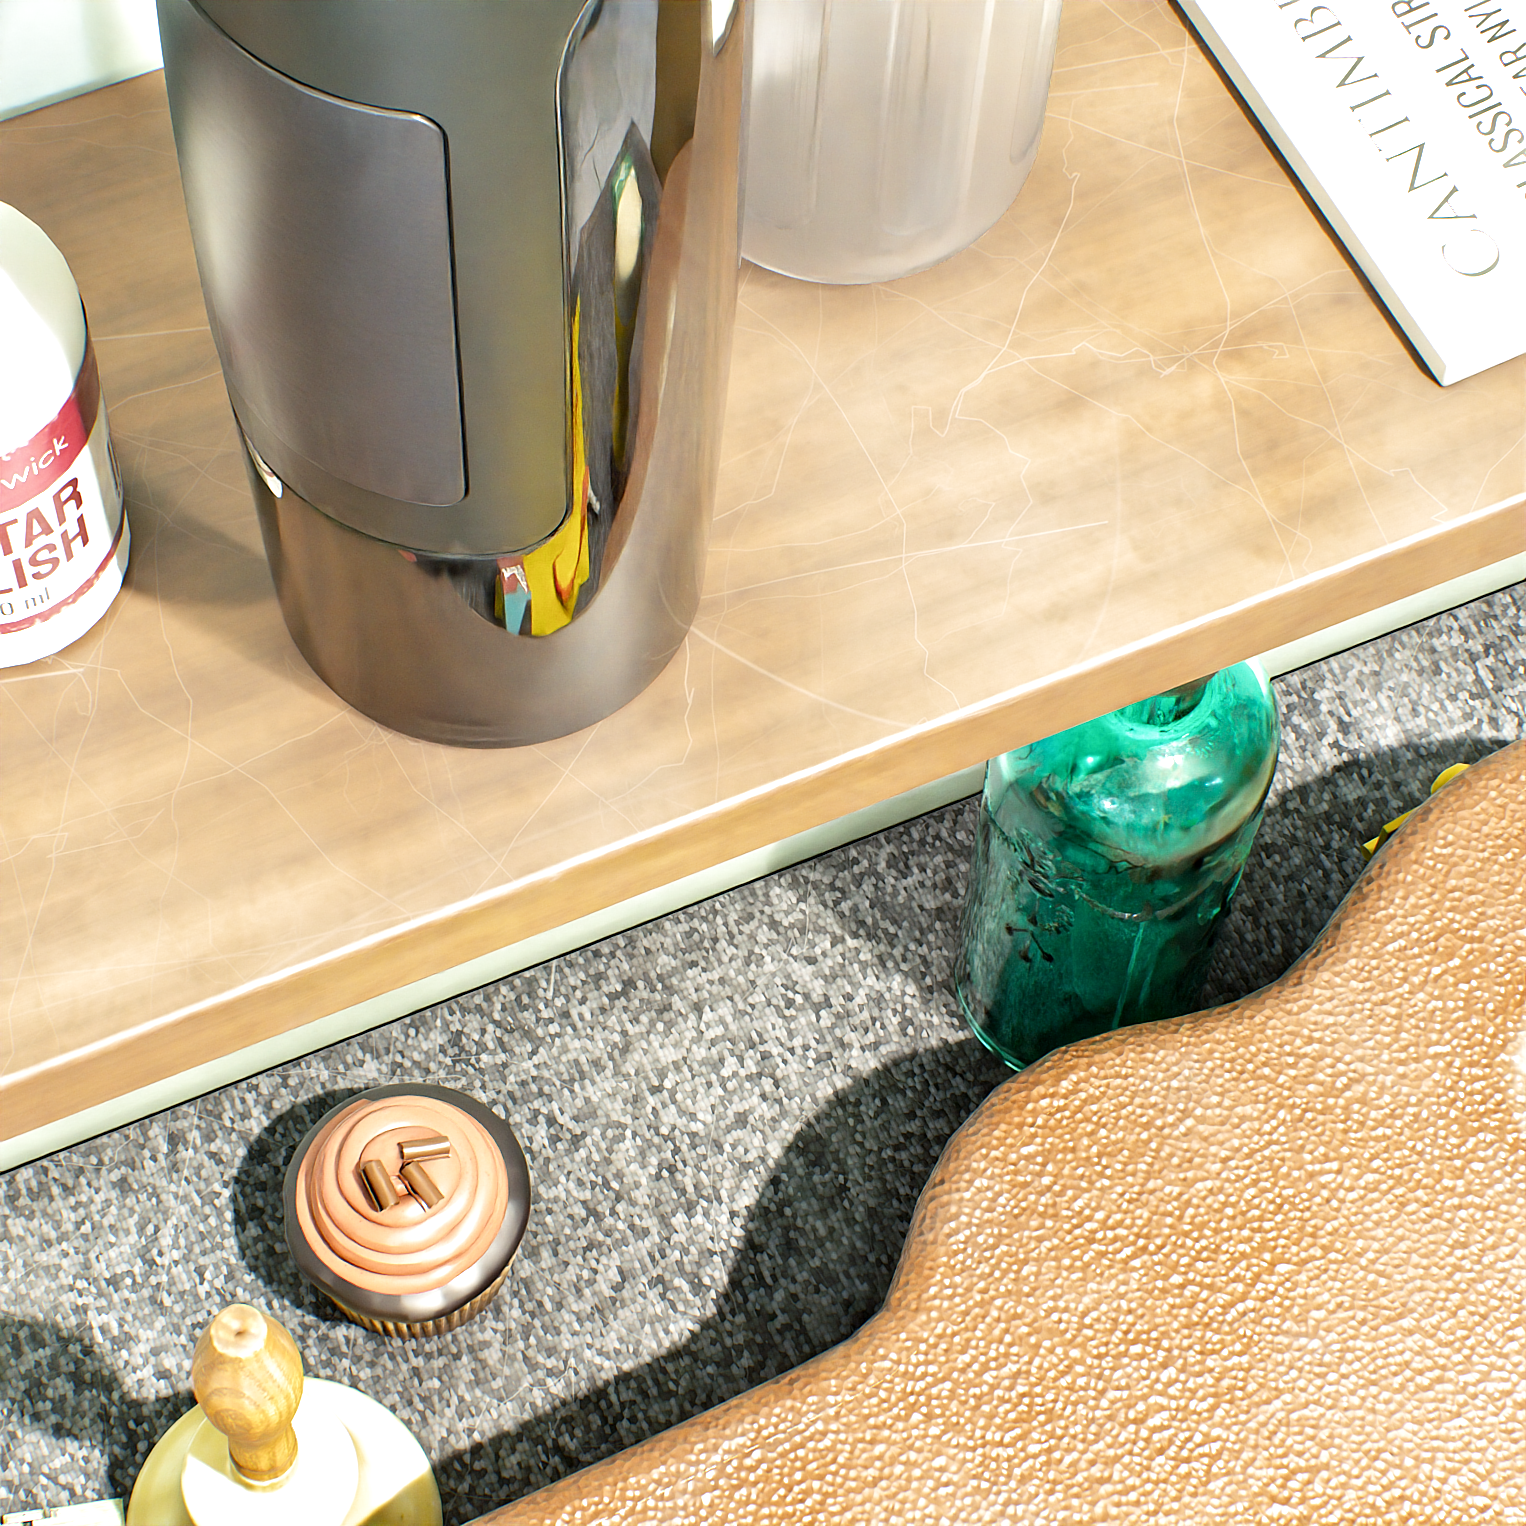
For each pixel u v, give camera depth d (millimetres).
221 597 671
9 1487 1063
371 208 514
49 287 602
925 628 672
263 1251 1094
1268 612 681
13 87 709
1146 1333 981
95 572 653
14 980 640
